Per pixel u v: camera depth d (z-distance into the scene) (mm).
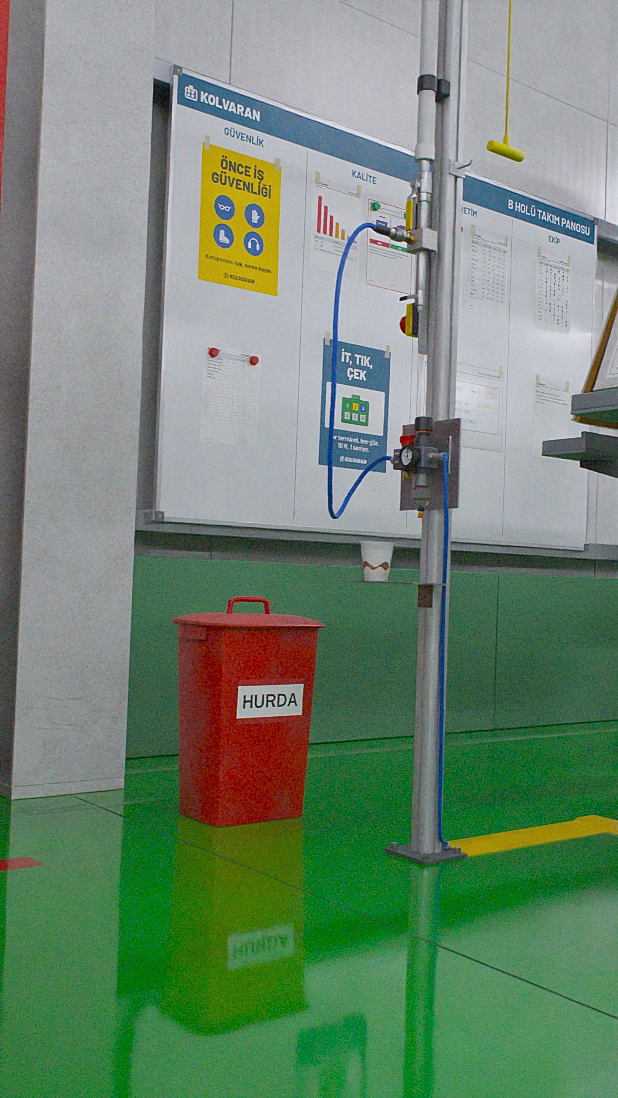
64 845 2189
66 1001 1397
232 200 3389
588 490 4436
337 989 1472
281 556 3723
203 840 2273
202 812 2436
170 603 3321
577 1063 1270
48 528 2654
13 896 1836
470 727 4108
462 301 4002
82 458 2709
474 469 4039
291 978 1507
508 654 4236
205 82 3330
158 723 3295
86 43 2716
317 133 3593
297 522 3542
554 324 4312
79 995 1419
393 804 2712
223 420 3368
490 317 4092
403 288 3825
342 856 2183
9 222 2954
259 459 3451
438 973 1547
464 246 4009
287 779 2503
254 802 2449
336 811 2606
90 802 2605
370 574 2248
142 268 2811
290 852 2200
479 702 4138
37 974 1487
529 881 2048
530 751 3672
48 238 2655
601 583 4584
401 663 3896
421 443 2176
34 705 2632
